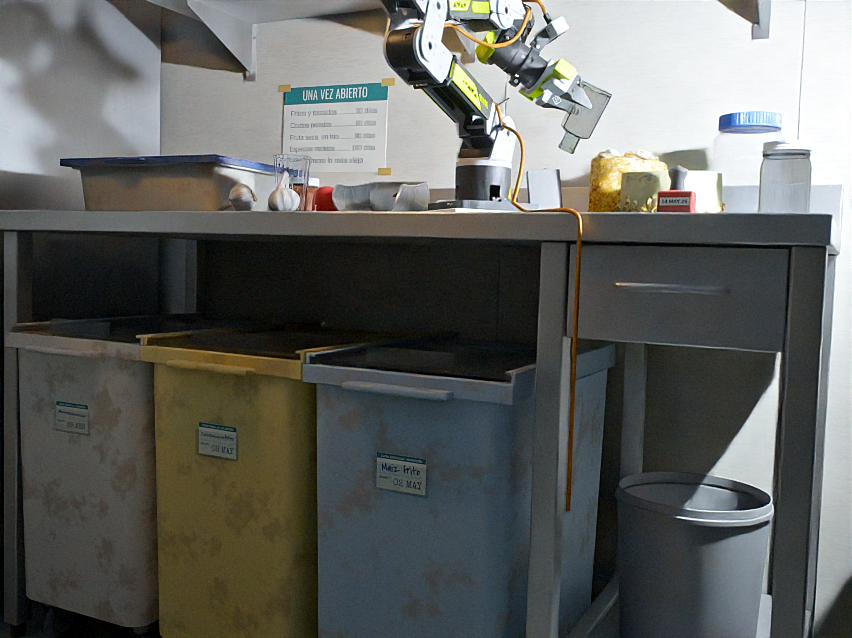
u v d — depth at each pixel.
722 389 1.691
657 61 1.721
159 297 2.361
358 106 2.041
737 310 1.106
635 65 1.742
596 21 1.774
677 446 1.735
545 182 1.647
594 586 1.828
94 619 1.894
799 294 1.070
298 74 2.119
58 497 1.677
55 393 1.662
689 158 1.701
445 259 1.956
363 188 1.731
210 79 2.246
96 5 2.058
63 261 2.014
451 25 1.379
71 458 1.654
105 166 1.727
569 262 1.207
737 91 1.655
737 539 1.291
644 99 1.736
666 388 1.741
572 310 1.207
